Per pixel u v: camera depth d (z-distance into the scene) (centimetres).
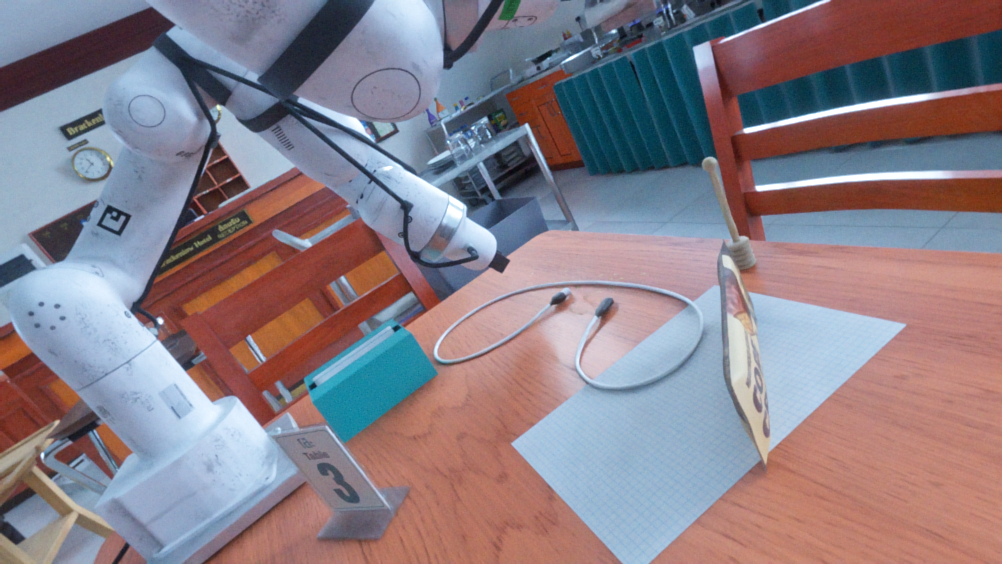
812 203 77.5
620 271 62.4
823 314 39.3
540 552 33.0
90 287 49.7
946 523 23.7
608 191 365.6
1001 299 32.8
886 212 184.5
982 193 59.0
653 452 35.6
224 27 23.2
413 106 30.2
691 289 51.3
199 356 130.5
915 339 33.3
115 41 410.6
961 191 60.7
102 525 155.6
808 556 25.3
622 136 363.2
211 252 273.4
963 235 155.6
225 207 267.7
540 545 33.5
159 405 52.0
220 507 53.3
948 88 195.0
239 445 55.1
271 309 101.5
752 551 26.8
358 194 64.1
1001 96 53.9
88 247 58.1
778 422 32.8
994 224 153.4
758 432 30.1
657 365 43.5
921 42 59.0
